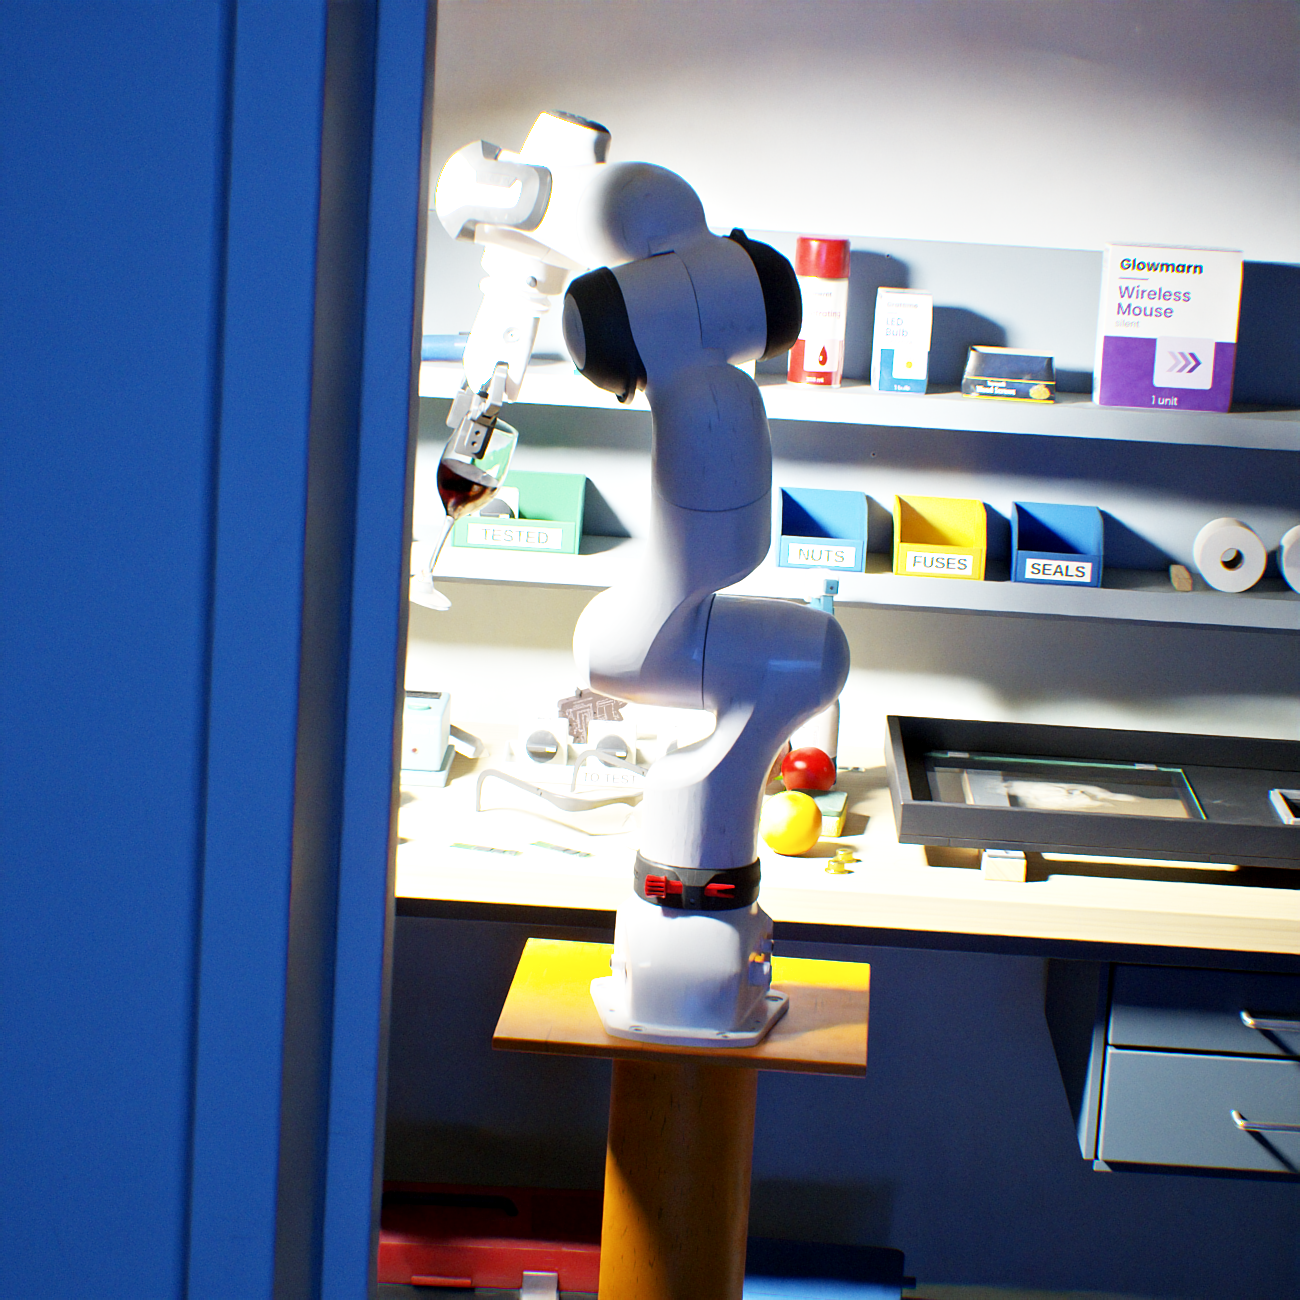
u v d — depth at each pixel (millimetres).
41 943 881
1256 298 4640
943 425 4502
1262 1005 4137
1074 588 4536
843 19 4600
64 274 851
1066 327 4652
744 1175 3668
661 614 3520
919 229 4646
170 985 883
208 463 860
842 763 4655
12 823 876
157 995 883
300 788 900
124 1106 888
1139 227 4640
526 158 3799
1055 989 4616
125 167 846
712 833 3579
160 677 869
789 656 3539
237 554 877
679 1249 3643
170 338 854
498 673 4764
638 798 4246
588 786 4458
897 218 4644
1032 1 4591
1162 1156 4172
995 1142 4868
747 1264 4516
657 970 3538
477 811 4305
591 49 4613
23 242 850
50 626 867
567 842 4196
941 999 4833
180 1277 898
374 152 973
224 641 881
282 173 860
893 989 4832
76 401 857
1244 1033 4143
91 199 848
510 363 3932
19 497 861
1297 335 4648
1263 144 4618
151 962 882
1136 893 4127
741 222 4649
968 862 4216
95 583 865
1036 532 4692
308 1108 970
